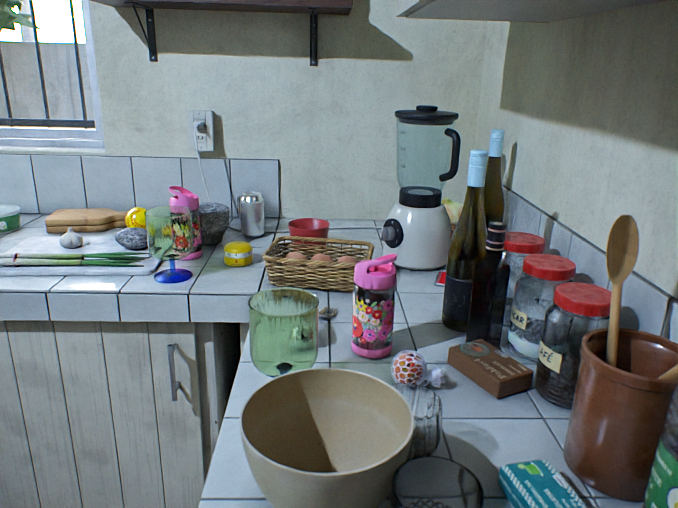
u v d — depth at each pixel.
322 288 1.165
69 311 1.159
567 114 1.043
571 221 1.019
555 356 0.773
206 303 1.164
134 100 1.598
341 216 1.735
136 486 1.349
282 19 1.541
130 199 1.681
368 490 0.501
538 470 0.625
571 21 1.032
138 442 1.307
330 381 0.653
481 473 0.657
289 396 0.641
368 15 1.546
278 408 0.633
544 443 0.713
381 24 1.555
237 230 1.568
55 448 1.304
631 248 0.654
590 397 0.621
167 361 1.239
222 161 1.653
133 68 1.570
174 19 1.532
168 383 1.258
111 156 1.641
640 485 0.610
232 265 1.294
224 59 1.570
